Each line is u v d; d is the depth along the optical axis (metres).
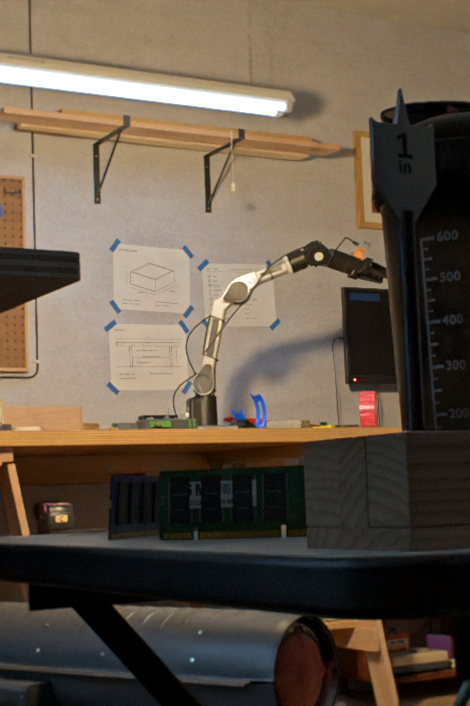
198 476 0.612
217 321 3.846
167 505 0.615
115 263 4.376
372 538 0.433
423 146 0.471
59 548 0.606
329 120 4.859
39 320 4.225
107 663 2.308
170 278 4.467
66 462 4.173
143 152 4.473
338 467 0.451
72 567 0.588
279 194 4.718
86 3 4.431
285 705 2.147
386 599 0.399
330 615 0.411
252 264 4.631
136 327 4.387
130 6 4.511
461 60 5.198
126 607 2.406
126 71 3.956
